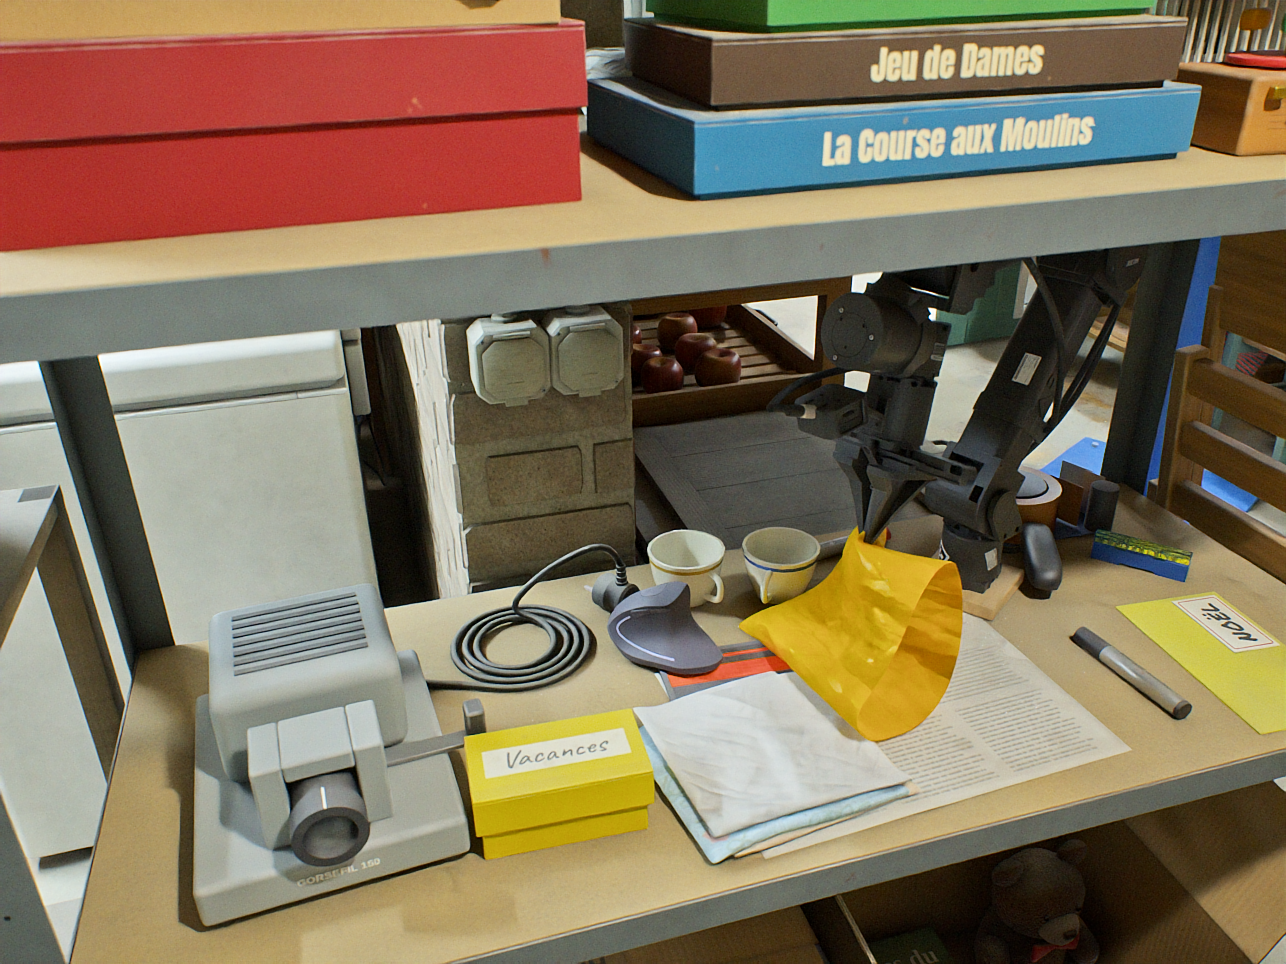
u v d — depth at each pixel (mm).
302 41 518
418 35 534
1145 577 1118
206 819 769
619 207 585
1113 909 1358
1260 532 1165
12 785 1654
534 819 773
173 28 509
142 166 523
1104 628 1036
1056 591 1097
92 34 502
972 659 995
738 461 1528
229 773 790
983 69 615
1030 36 613
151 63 502
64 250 521
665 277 538
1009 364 1024
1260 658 986
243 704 768
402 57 536
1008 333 3983
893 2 595
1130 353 1233
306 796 712
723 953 1065
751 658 995
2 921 587
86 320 468
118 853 799
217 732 773
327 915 744
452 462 1082
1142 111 653
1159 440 2693
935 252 577
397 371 2166
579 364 999
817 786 825
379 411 2944
